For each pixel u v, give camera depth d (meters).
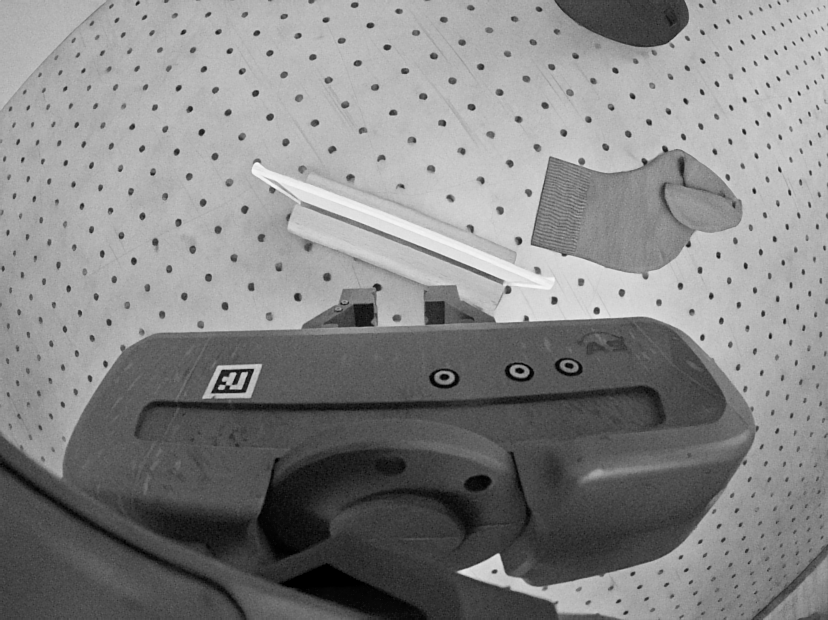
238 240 0.273
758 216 0.291
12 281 0.263
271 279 0.277
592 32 0.272
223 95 0.263
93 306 0.271
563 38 0.271
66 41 0.246
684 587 0.320
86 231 0.265
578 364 0.113
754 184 0.288
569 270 0.286
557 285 0.287
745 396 0.304
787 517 0.322
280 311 0.279
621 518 0.078
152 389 0.104
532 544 0.087
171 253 0.271
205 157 0.267
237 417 0.099
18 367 0.270
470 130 0.275
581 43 0.272
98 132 0.259
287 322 0.280
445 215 0.279
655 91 0.278
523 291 0.286
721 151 0.284
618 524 0.080
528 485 0.078
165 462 0.081
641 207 0.283
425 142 0.274
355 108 0.270
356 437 0.075
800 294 0.299
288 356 0.118
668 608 0.321
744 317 0.297
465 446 0.076
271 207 0.273
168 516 0.073
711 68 0.278
